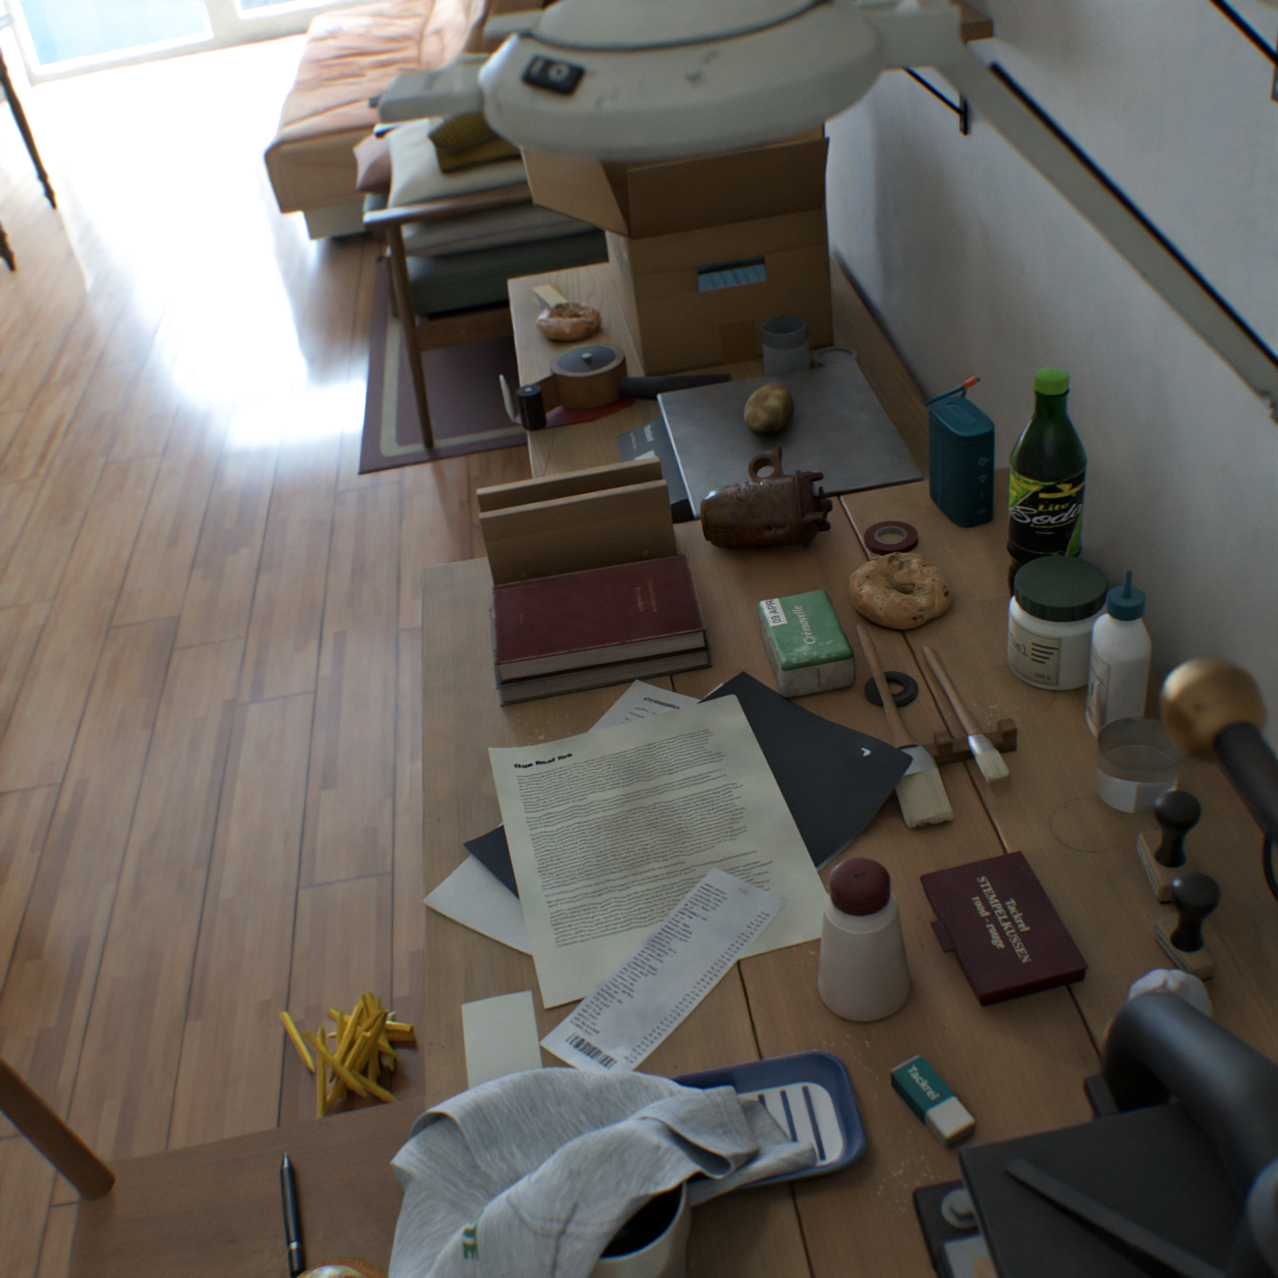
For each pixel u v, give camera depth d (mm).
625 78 485
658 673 1246
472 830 1117
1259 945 927
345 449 3363
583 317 2034
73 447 3579
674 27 492
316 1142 1275
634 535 1351
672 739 1169
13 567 3119
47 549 3165
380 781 2373
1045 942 936
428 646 1326
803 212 1790
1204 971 900
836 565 1349
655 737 1175
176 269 4563
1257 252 908
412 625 2732
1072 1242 630
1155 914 961
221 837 2307
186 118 6182
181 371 3876
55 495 3375
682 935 999
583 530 1340
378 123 4263
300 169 4284
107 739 2561
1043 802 1062
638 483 1372
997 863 999
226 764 2460
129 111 6461
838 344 1909
